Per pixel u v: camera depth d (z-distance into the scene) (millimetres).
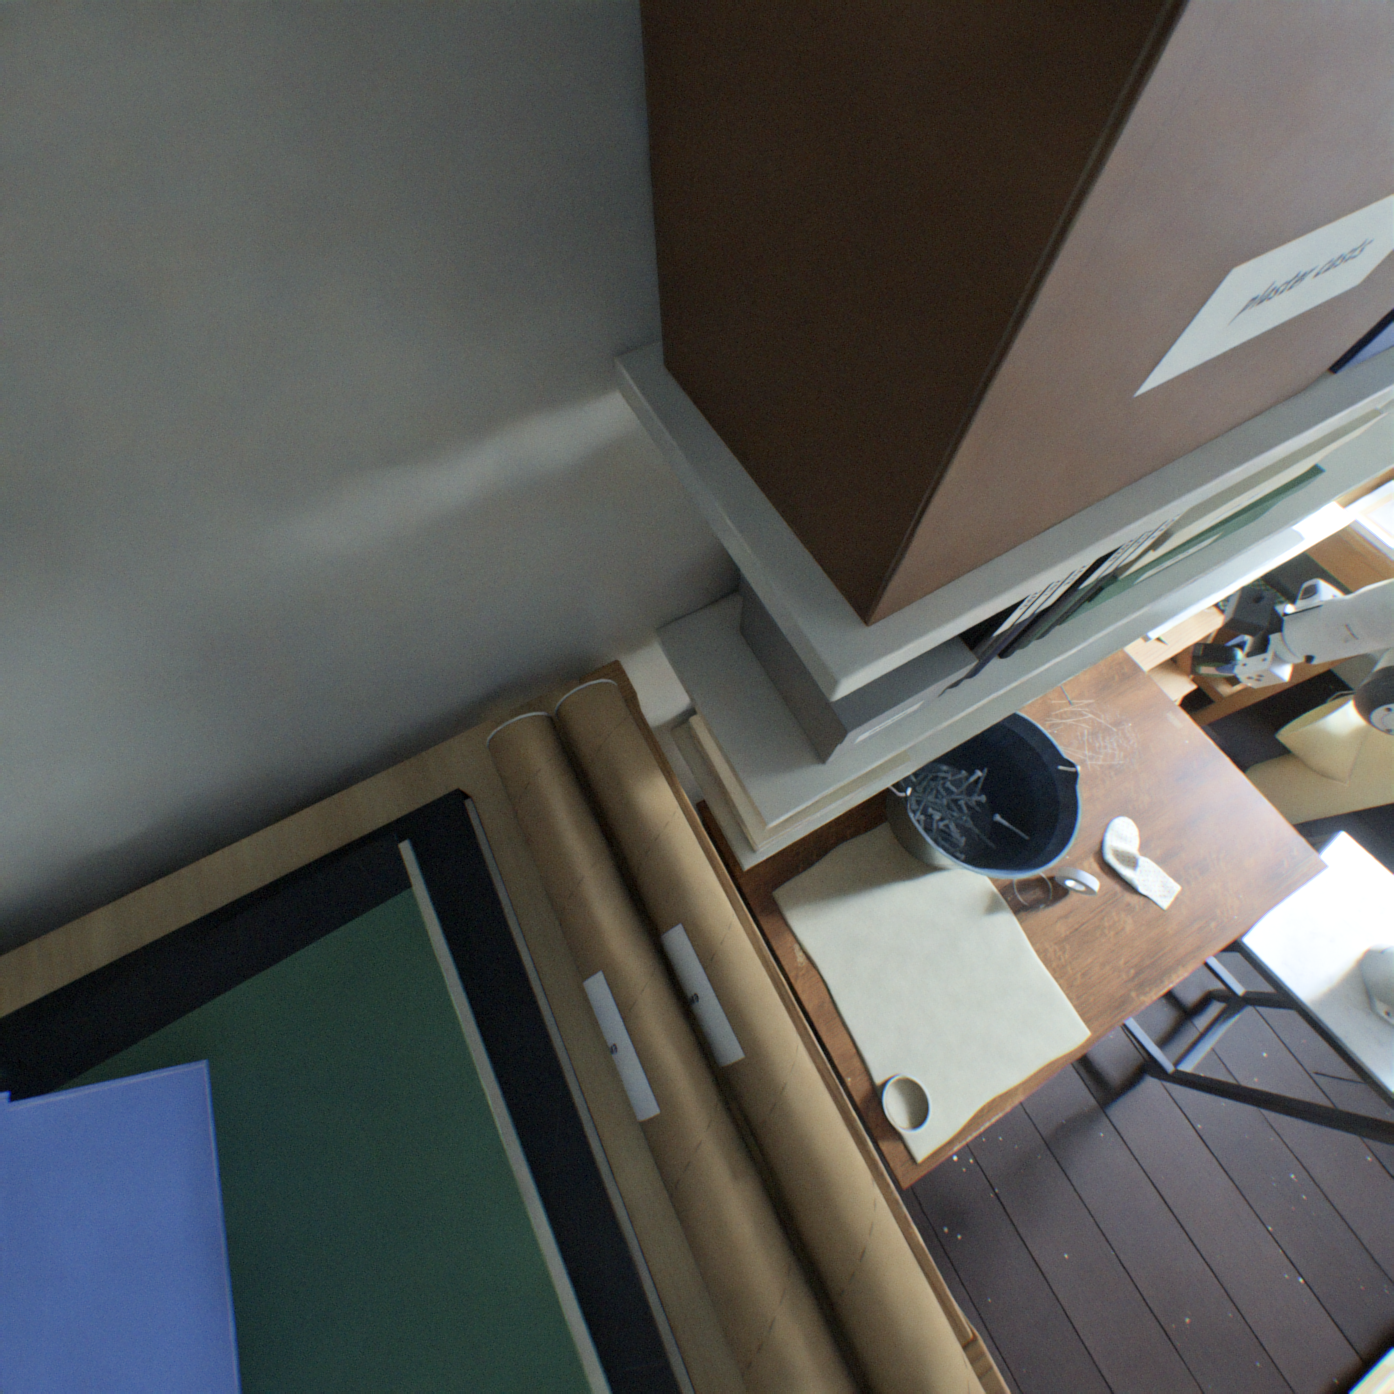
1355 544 1558
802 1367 311
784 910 1157
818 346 195
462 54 201
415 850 449
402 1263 330
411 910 407
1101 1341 1544
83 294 203
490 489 356
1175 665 1886
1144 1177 1684
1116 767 1276
